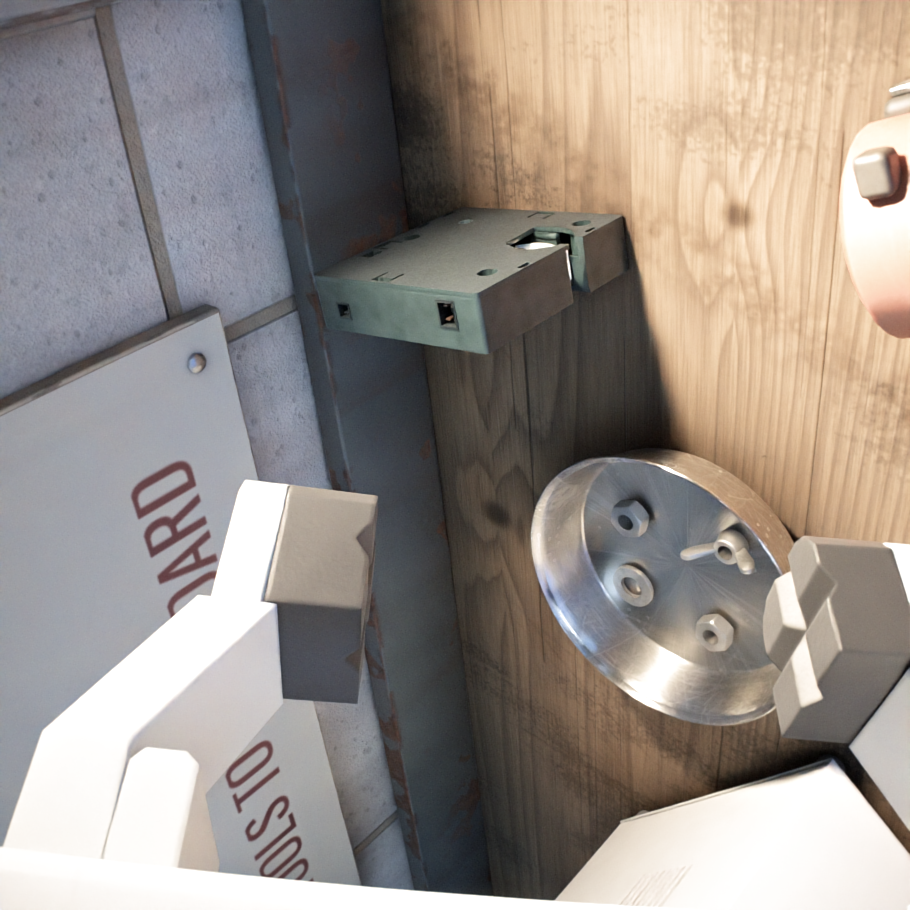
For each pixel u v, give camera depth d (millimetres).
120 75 403
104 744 81
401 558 608
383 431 562
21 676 436
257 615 93
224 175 457
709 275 420
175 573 487
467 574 644
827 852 461
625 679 524
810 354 405
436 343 403
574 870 733
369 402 546
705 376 447
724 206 400
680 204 414
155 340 440
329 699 108
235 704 97
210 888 68
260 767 577
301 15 436
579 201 448
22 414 401
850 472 418
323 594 96
